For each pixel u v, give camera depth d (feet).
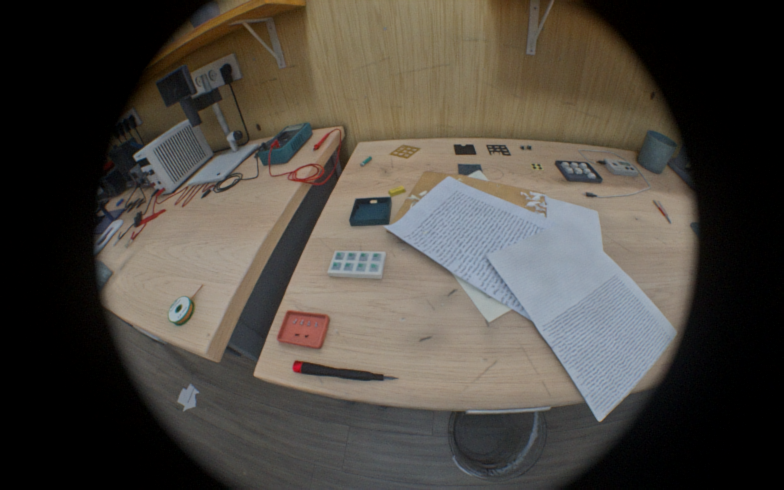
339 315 1.092
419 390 0.829
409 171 1.898
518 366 0.836
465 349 0.920
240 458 2.336
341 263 1.265
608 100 1.700
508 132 2.176
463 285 1.132
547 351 0.854
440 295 1.112
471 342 0.937
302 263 1.340
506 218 1.390
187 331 0.856
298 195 1.573
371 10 1.525
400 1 1.456
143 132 2.424
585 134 2.009
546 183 1.632
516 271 1.129
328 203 1.715
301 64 1.890
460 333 0.971
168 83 1.320
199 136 2.113
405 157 2.060
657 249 1.085
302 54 1.820
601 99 1.715
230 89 2.061
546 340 0.866
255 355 1.221
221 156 2.183
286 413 2.845
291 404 2.939
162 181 1.748
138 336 3.723
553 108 1.906
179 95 1.407
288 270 1.666
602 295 0.968
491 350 0.901
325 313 1.105
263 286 1.382
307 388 0.863
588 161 1.821
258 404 2.926
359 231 1.474
